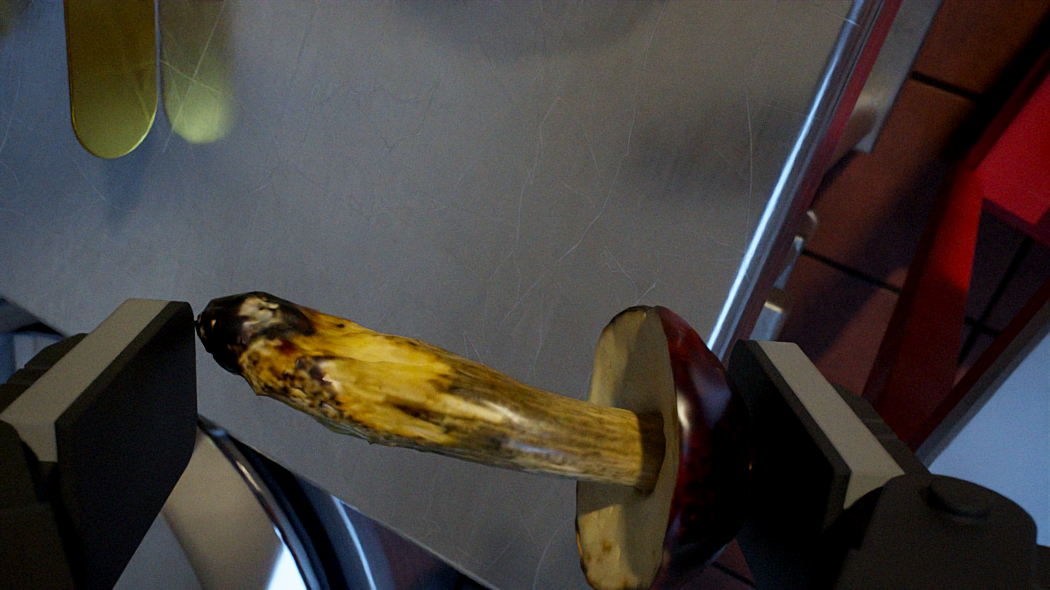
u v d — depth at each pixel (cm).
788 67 16.8
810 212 99.6
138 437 10.3
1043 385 19.5
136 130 23.0
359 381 11.1
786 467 10.1
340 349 11.3
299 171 22.2
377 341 11.4
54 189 26.0
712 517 9.9
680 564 10.1
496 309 20.9
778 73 16.9
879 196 99.1
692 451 9.7
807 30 16.5
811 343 106.6
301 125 21.8
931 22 71.5
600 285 19.6
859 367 105.0
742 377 11.9
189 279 24.7
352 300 22.6
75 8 20.7
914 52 72.4
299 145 22.0
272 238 23.1
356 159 21.4
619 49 18.1
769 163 17.4
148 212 24.7
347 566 54.8
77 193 25.7
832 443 9.3
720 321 18.7
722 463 9.9
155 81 23.1
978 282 97.2
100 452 9.2
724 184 17.9
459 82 19.7
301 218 22.5
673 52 17.6
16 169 26.5
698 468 9.7
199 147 23.3
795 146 17.2
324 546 56.4
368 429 11.1
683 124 17.9
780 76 16.9
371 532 54.5
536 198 19.7
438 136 20.3
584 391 20.5
